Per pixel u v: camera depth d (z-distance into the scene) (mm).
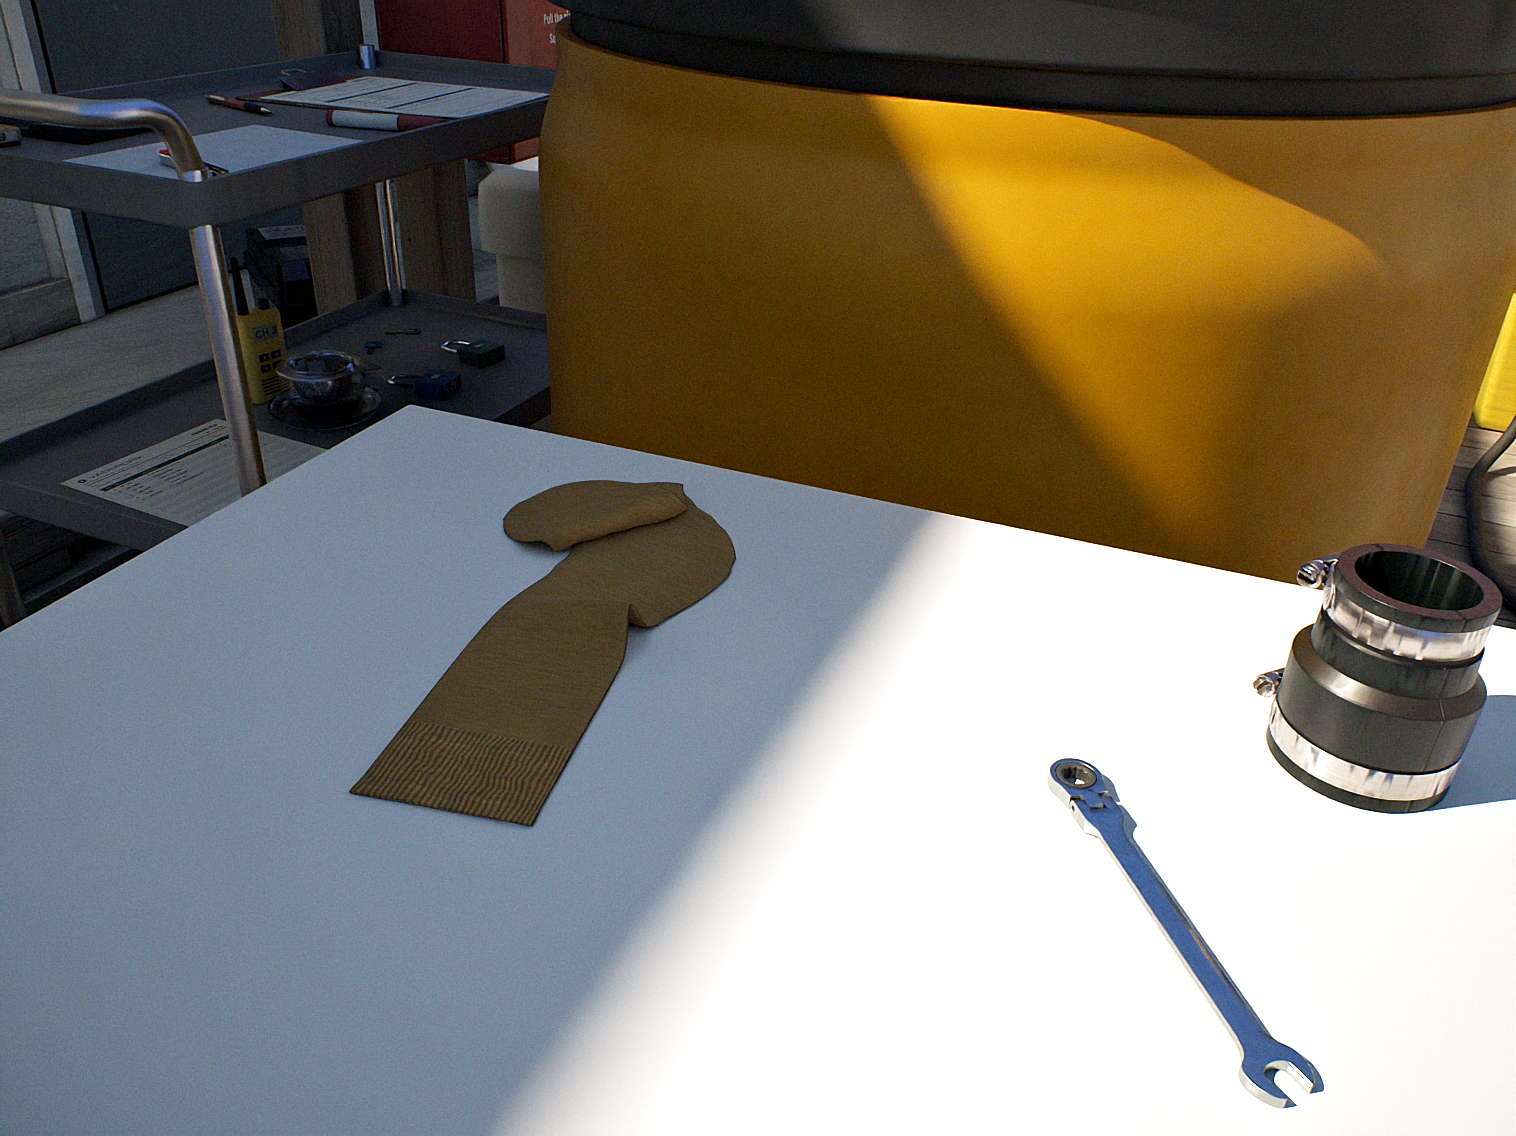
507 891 402
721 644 537
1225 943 394
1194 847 433
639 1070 344
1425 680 430
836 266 869
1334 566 463
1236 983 380
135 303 3410
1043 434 887
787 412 940
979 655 537
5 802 431
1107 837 429
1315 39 769
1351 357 893
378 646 525
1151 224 822
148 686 494
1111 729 493
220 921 386
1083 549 627
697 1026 358
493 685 499
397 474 674
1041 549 626
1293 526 959
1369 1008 373
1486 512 2555
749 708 496
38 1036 346
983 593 584
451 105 1460
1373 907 411
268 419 1499
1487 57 824
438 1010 359
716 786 453
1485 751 489
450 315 1873
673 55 926
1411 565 462
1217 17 755
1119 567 612
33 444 1396
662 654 528
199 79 1492
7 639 519
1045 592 587
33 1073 336
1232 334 854
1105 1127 334
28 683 493
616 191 979
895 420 905
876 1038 356
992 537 635
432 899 398
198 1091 333
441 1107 331
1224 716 504
